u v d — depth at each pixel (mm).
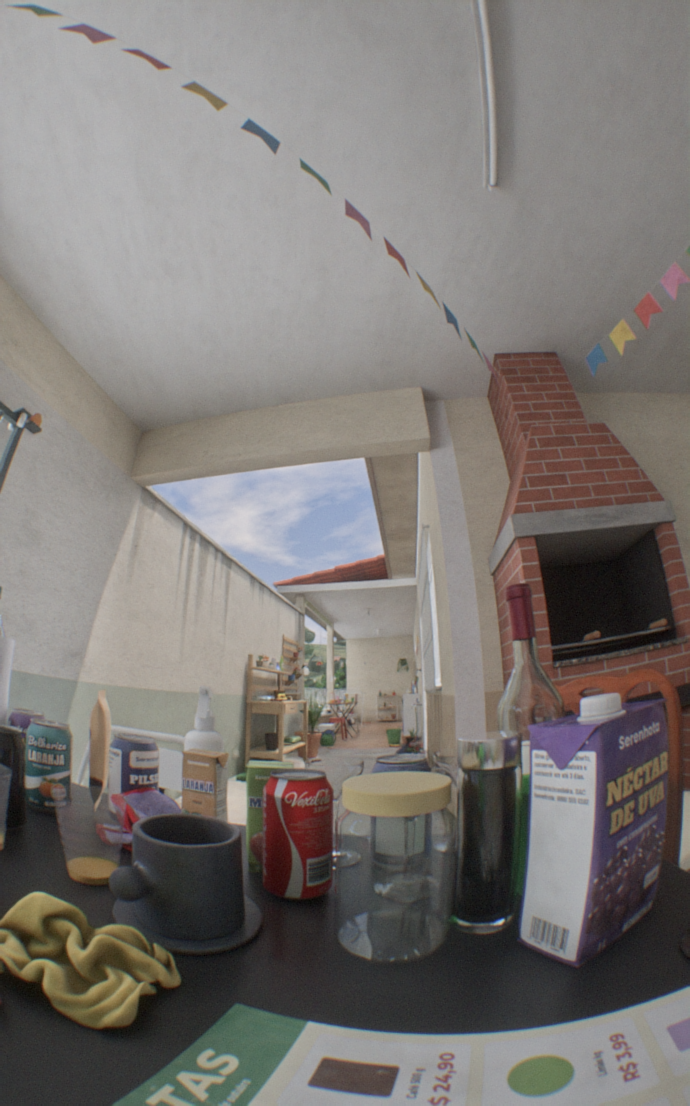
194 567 3468
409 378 2330
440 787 209
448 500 2218
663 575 1328
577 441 1594
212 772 384
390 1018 98
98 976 102
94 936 132
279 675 5258
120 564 2474
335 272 1667
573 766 172
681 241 1099
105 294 1690
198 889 187
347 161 1149
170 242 1470
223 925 181
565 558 1756
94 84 710
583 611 1742
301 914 224
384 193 1275
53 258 1427
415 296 1773
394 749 5640
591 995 72
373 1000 115
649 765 162
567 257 1412
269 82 830
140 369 2227
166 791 2512
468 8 470
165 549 3036
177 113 910
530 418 1859
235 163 1147
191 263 1590
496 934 164
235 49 690
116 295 1707
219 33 619
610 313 1652
